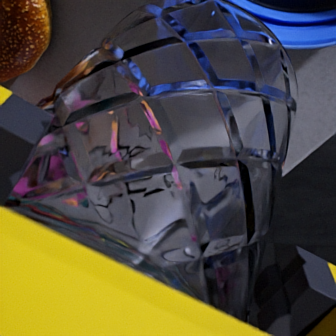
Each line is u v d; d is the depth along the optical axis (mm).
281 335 108
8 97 95
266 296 115
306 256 111
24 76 381
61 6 341
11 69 349
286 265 112
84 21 342
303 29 287
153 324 53
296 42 281
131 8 327
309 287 101
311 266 108
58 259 53
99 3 331
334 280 109
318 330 105
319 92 318
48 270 51
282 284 112
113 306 52
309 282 102
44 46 346
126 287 56
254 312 1709
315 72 312
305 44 274
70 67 365
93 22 340
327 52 303
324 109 323
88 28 344
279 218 1470
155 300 57
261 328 109
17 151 88
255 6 294
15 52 339
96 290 53
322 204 1401
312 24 288
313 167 1348
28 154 88
